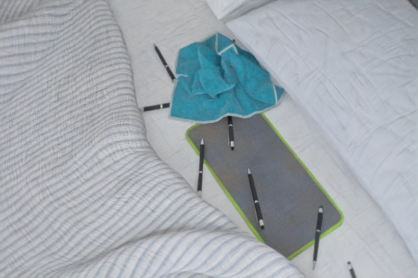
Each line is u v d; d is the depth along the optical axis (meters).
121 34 1.880
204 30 1.983
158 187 1.577
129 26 1.981
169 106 1.813
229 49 1.874
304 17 1.806
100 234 1.532
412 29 1.778
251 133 1.783
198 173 1.715
